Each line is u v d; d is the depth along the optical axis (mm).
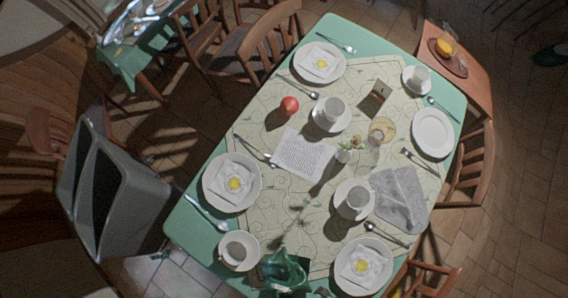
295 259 818
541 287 1274
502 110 1756
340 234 839
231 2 2129
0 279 941
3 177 1143
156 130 1784
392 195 863
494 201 1514
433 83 989
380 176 886
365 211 841
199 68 1506
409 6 2097
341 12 2041
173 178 1680
